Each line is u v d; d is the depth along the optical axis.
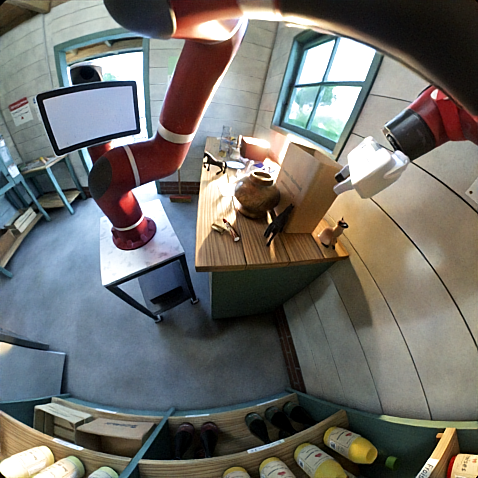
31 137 0.717
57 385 0.346
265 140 1.235
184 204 1.904
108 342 0.722
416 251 0.253
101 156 0.264
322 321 0.601
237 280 0.505
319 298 0.641
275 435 0.427
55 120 0.148
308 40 0.483
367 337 0.365
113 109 0.239
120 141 3.910
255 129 1.485
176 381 0.688
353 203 0.465
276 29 0.668
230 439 0.400
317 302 0.651
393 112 0.245
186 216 1.751
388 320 0.307
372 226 0.393
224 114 1.348
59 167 1.179
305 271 0.559
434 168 0.186
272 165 0.985
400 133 0.127
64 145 0.197
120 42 0.719
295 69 0.700
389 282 0.326
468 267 0.124
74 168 1.288
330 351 0.517
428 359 0.160
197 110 0.256
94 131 0.238
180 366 0.761
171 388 0.648
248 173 0.795
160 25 0.051
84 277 0.969
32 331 0.490
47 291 0.747
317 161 0.320
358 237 0.450
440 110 0.064
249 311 0.982
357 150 0.249
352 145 0.428
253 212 0.507
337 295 0.534
